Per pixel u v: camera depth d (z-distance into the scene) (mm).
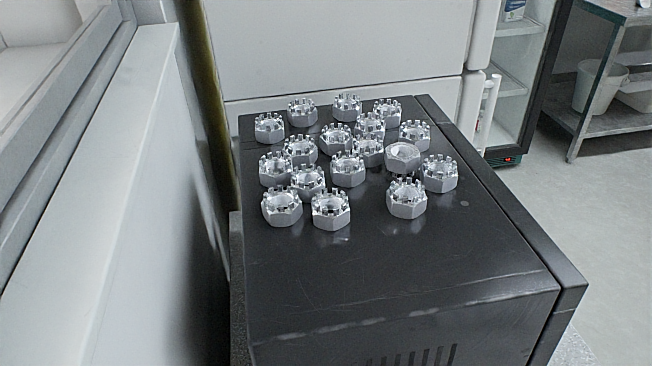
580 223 2172
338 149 661
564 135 2820
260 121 716
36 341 270
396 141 695
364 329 437
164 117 658
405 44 934
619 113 2612
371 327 438
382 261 495
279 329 430
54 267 318
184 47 944
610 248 2033
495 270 478
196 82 1052
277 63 910
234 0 821
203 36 1344
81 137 470
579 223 2173
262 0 830
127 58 647
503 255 495
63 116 465
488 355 516
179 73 841
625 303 1791
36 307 290
